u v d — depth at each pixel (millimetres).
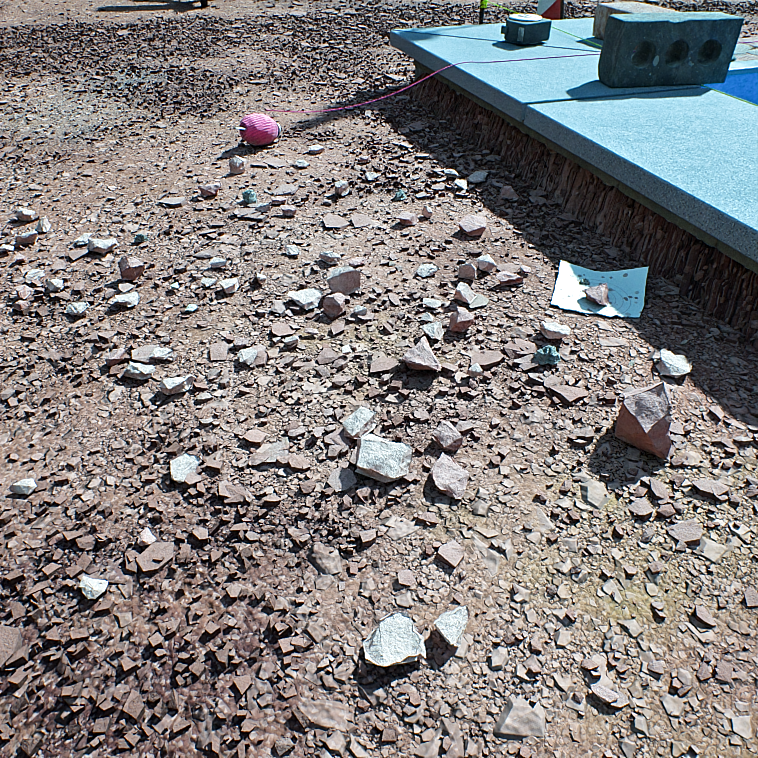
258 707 411
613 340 728
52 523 521
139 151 1175
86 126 1291
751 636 451
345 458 583
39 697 414
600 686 417
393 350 709
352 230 940
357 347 716
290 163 1141
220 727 400
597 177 982
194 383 653
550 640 445
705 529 526
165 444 595
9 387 655
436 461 573
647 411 567
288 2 2455
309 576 487
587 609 464
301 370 683
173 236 917
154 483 555
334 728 398
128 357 689
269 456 575
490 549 505
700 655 438
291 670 426
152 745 392
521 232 932
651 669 428
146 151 1182
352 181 1075
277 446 584
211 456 583
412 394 654
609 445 599
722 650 440
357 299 795
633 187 853
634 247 893
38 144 1206
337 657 435
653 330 748
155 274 836
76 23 2090
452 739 397
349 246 899
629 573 486
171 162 1142
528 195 1050
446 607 465
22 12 2220
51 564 485
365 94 1476
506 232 938
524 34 1358
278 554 502
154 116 1344
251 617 458
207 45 1849
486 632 450
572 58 1300
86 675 425
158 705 405
